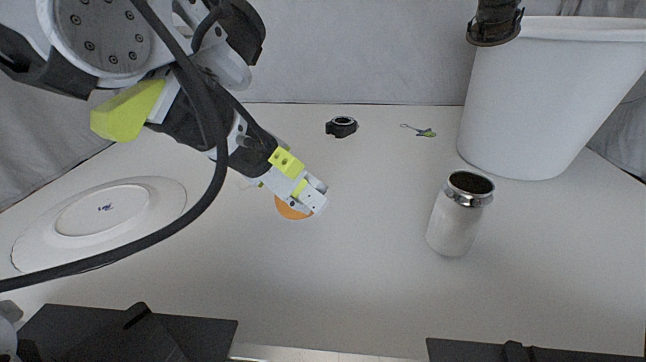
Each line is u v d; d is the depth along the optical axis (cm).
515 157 51.0
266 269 37.7
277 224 45.2
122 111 17.5
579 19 53.3
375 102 95.1
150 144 71.3
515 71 44.0
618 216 45.3
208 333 26.2
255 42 24.1
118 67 13.9
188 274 37.3
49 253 39.5
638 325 30.5
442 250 37.9
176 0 16.4
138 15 14.1
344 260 38.8
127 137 18.0
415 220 45.4
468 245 36.7
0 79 48.3
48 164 56.6
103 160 64.6
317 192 27.2
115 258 12.3
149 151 68.0
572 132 45.5
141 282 36.4
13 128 50.6
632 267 36.9
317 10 79.0
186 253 40.4
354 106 93.1
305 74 90.9
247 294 34.6
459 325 30.9
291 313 32.4
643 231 42.4
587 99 41.6
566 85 41.0
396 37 81.9
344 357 24.8
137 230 43.1
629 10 57.4
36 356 17.9
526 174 52.3
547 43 39.4
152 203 47.9
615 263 37.5
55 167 57.9
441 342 25.1
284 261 38.8
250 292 34.8
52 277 11.9
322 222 45.4
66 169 60.5
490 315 31.8
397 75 88.5
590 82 39.9
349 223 45.1
